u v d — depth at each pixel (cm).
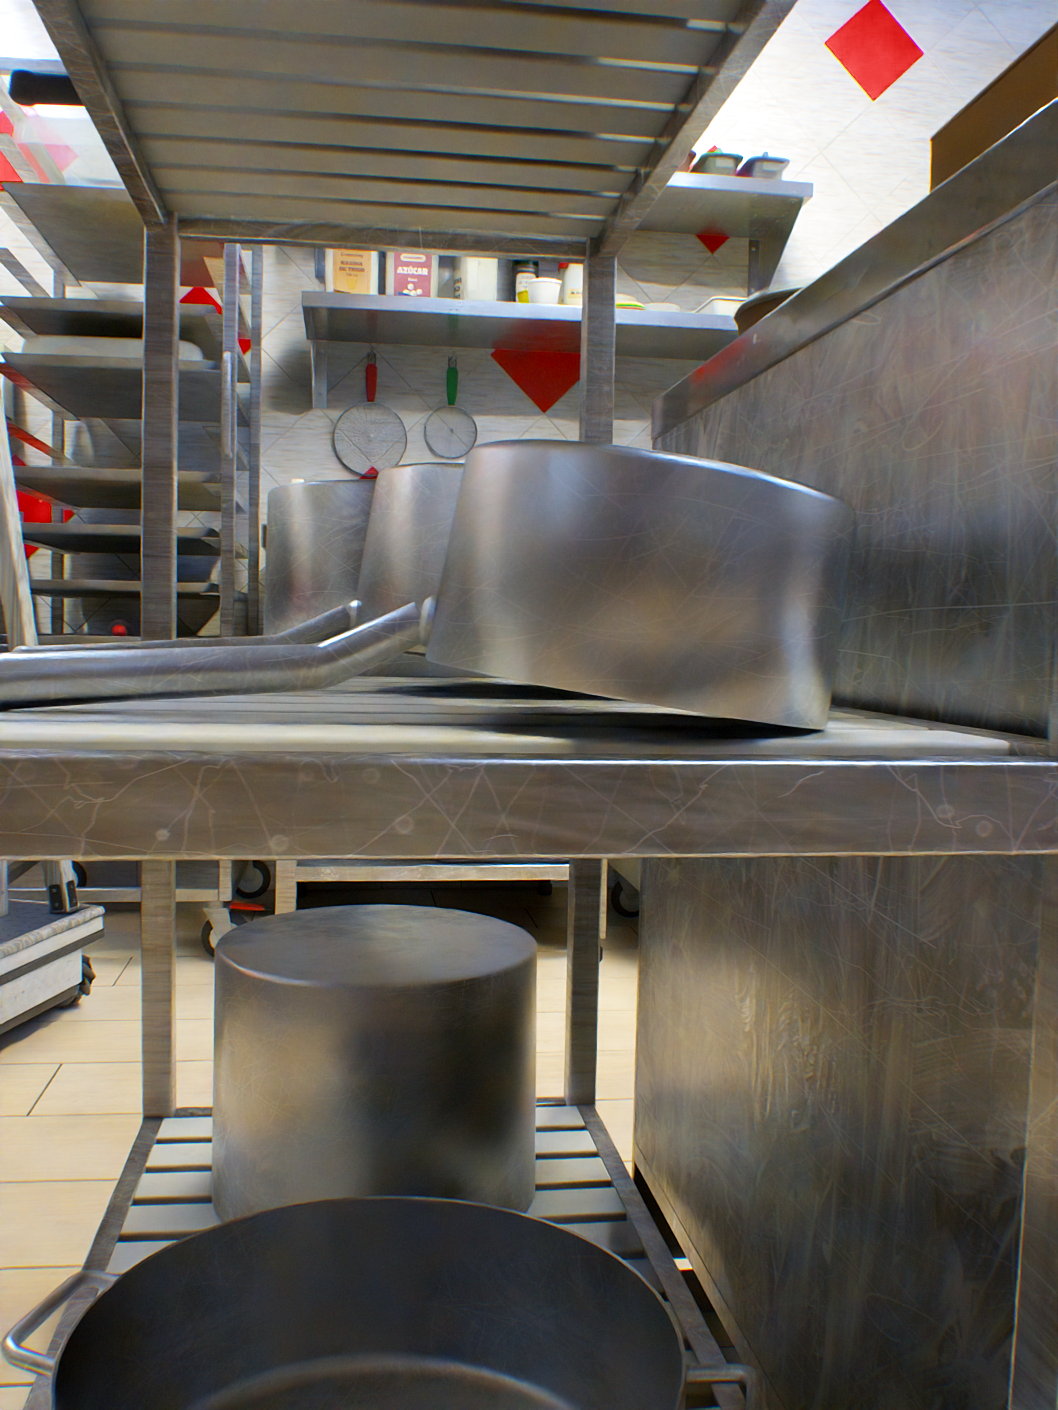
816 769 35.5
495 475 43.2
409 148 97.4
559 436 305.7
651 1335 66.9
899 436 62.5
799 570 41.8
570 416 305.8
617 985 226.1
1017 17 315.6
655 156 95.5
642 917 116.1
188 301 291.3
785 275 311.2
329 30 78.0
